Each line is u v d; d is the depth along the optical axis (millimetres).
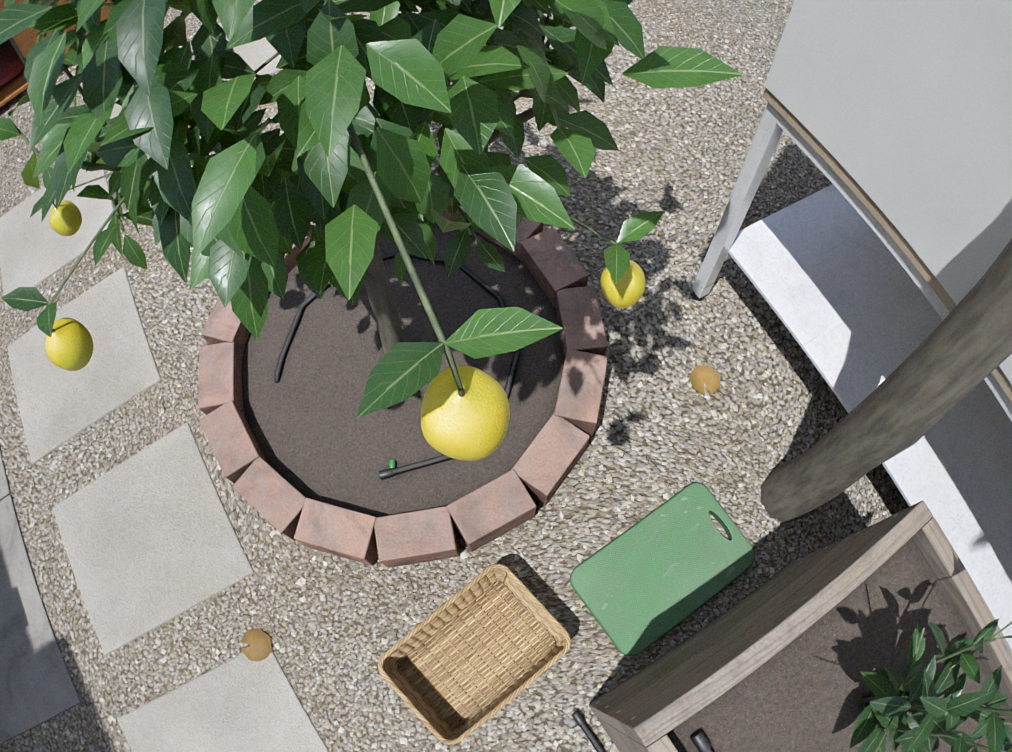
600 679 1494
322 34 458
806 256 1641
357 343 1751
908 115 871
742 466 1683
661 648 1517
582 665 1507
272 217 500
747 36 2295
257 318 592
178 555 1578
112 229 827
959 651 739
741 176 1382
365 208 621
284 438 1656
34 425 1698
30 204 2009
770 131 1218
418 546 1498
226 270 531
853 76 930
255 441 1630
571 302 1722
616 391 1755
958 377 850
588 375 1646
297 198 610
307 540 1495
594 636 1532
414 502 1597
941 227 927
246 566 1574
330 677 1487
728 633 1193
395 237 424
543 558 1600
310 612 1544
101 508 1615
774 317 1839
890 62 844
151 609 1523
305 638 1520
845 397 1500
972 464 1437
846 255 1646
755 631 1024
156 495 1634
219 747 1403
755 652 930
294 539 1591
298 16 456
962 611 965
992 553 1353
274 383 1711
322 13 450
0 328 1826
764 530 1616
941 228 928
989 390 1510
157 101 423
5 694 1399
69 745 1373
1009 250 676
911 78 825
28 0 462
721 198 1988
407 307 1785
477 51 394
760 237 1658
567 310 1713
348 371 1723
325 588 1566
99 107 422
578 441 1590
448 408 426
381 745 1426
